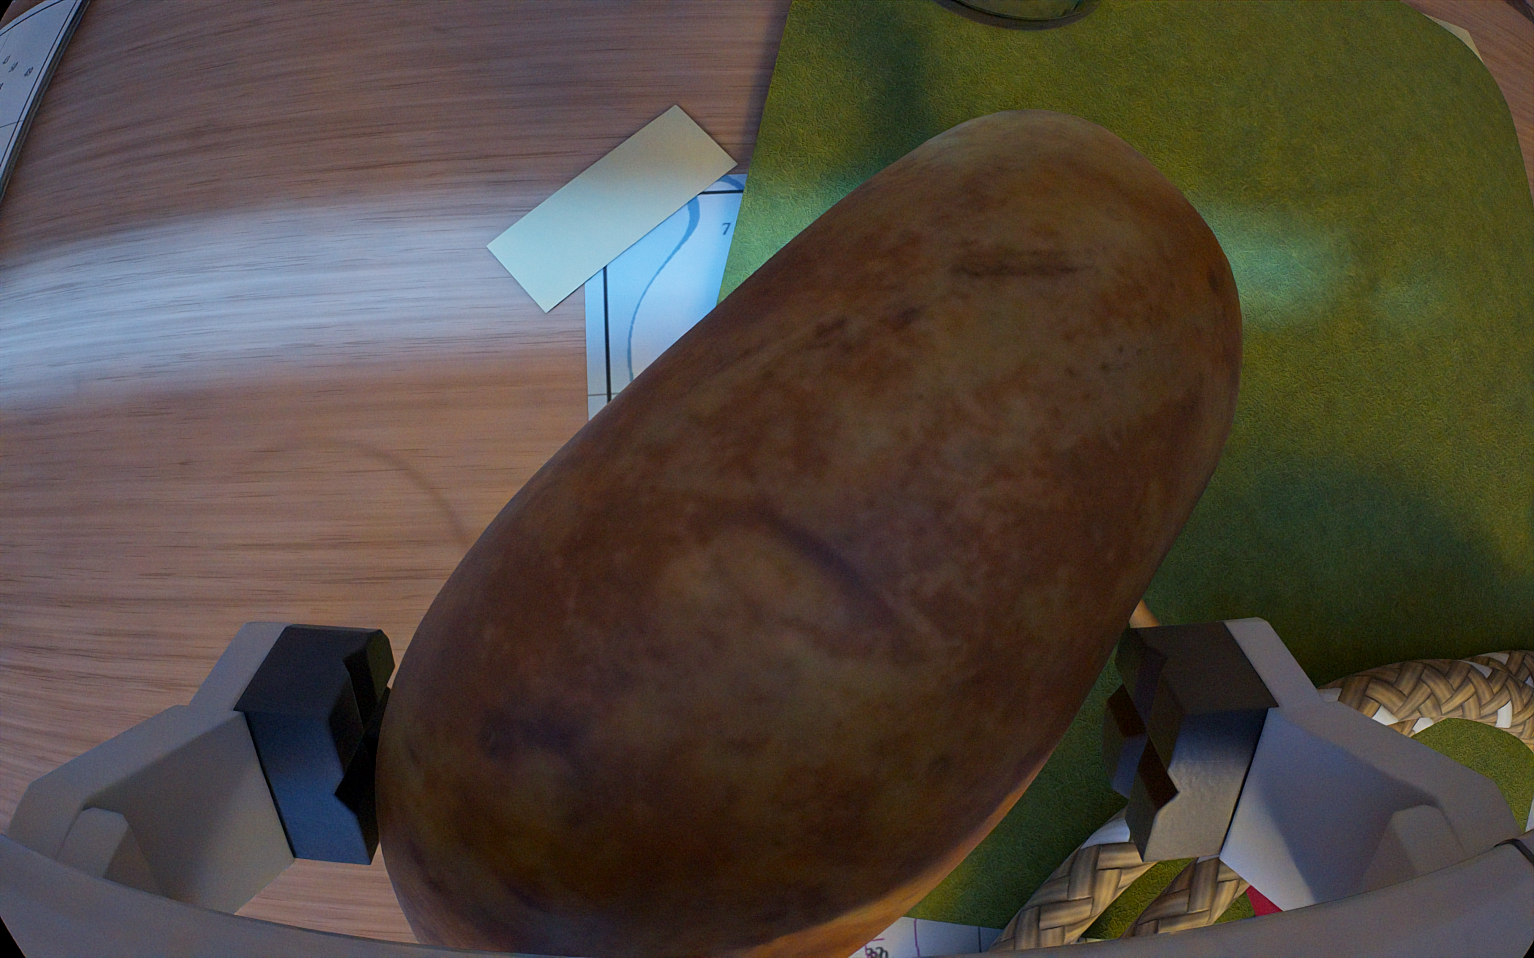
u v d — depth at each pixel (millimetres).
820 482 69
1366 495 186
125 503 172
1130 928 153
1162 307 78
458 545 176
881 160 194
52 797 65
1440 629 181
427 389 182
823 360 73
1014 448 71
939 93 199
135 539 171
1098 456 73
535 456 180
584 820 70
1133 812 94
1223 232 197
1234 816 88
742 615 68
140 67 195
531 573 74
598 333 186
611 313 187
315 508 175
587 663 70
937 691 70
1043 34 205
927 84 200
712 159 196
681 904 72
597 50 201
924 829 75
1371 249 200
